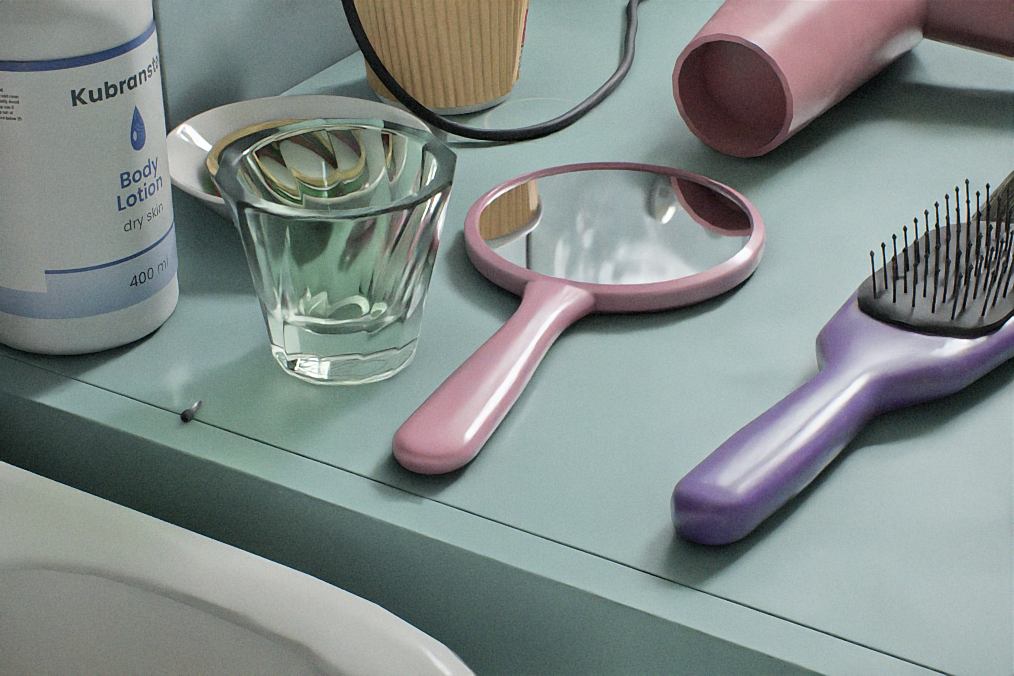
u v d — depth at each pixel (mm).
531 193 818
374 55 881
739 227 791
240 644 602
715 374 715
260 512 666
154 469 685
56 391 708
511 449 674
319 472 663
